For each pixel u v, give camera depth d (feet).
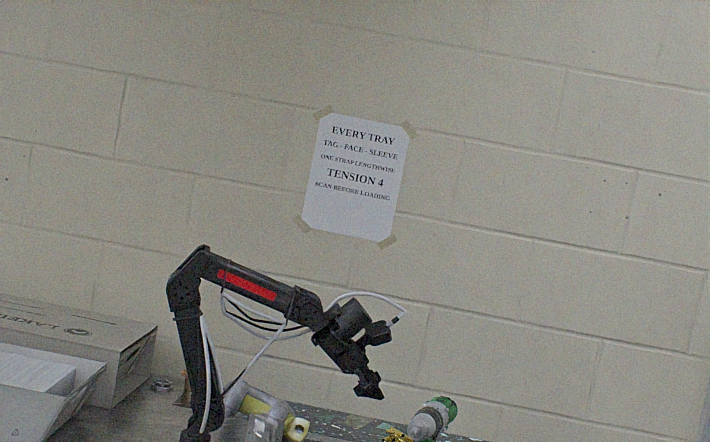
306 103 10.752
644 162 10.534
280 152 10.819
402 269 10.827
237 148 10.851
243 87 10.789
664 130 10.490
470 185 10.693
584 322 10.726
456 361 10.868
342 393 10.995
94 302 11.121
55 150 11.007
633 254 10.624
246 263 10.952
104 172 10.986
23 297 11.179
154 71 10.848
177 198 10.949
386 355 10.921
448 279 10.798
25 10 10.898
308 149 10.793
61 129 10.981
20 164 11.051
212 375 9.010
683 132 10.477
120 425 9.637
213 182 10.903
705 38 10.378
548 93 10.548
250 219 10.907
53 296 11.152
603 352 10.738
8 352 9.709
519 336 10.792
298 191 10.840
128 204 10.996
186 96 10.845
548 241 10.681
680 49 10.407
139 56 10.846
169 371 11.124
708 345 10.646
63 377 9.303
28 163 11.043
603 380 10.764
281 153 10.819
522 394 10.844
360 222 10.815
